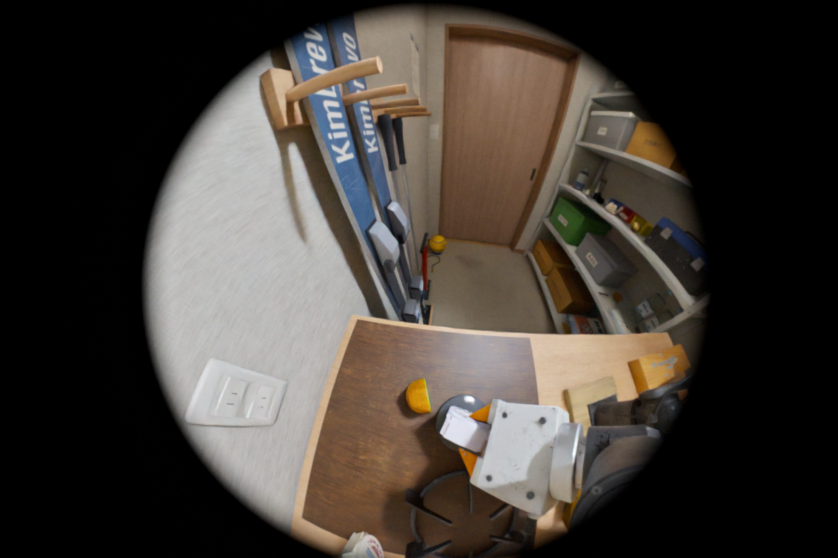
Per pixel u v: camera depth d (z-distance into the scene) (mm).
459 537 83
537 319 1223
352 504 114
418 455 174
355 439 185
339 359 275
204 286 71
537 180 1168
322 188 207
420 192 1060
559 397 214
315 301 234
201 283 68
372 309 485
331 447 171
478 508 114
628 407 111
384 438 190
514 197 1404
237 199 89
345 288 325
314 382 225
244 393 98
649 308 453
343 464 156
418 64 433
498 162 1170
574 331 871
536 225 1470
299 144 137
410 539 82
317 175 188
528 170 1154
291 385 174
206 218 65
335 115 142
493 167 1217
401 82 348
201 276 68
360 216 258
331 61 90
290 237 169
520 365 260
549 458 65
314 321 233
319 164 184
